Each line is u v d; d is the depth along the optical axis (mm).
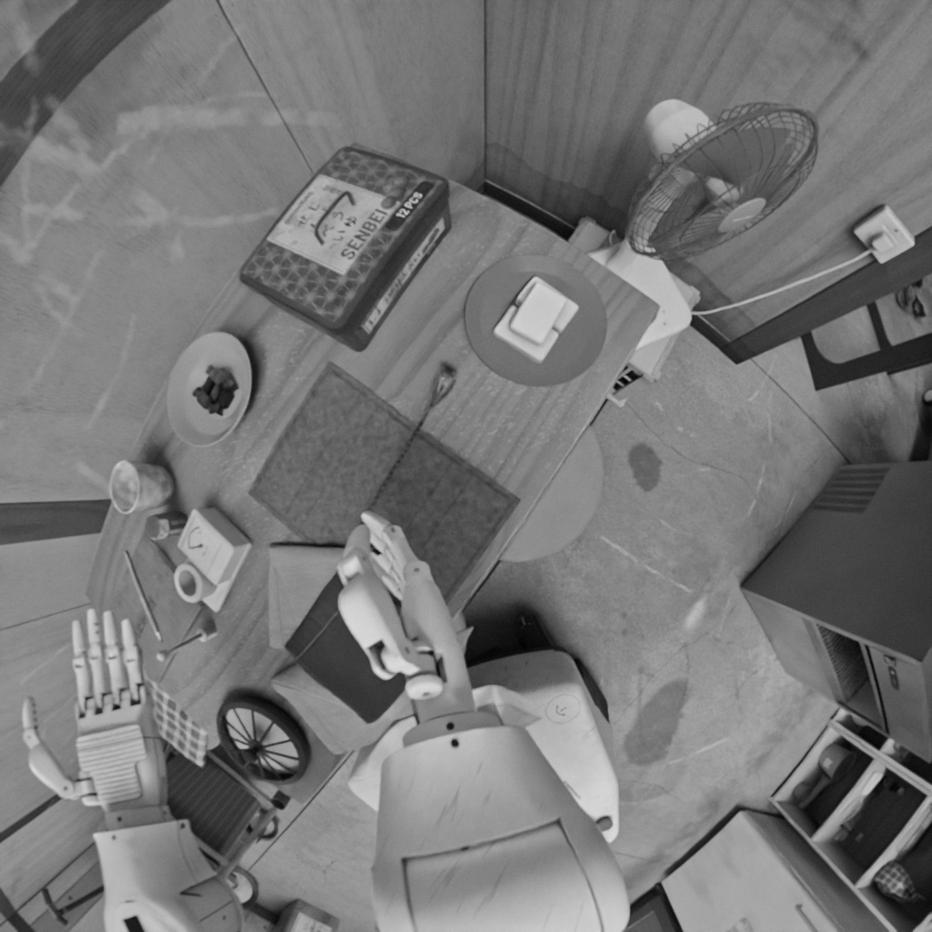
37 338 230
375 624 158
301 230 359
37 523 311
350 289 354
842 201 379
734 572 971
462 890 84
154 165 251
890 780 567
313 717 412
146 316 372
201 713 413
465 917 74
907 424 994
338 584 401
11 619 279
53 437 304
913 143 201
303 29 259
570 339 432
